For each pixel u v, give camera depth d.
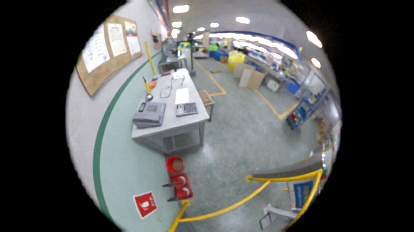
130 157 0.306
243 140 1.149
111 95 0.230
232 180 0.800
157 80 0.795
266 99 1.840
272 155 0.945
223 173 0.868
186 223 0.319
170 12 1.145
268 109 1.596
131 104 0.448
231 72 2.748
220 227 0.315
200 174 0.864
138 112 0.409
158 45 1.280
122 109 0.335
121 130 0.298
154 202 0.259
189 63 3.347
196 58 4.070
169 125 0.442
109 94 0.213
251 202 0.539
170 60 1.413
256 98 1.815
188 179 0.815
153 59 1.032
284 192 0.436
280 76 1.609
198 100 0.571
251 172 0.832
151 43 0.827
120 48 0.191
